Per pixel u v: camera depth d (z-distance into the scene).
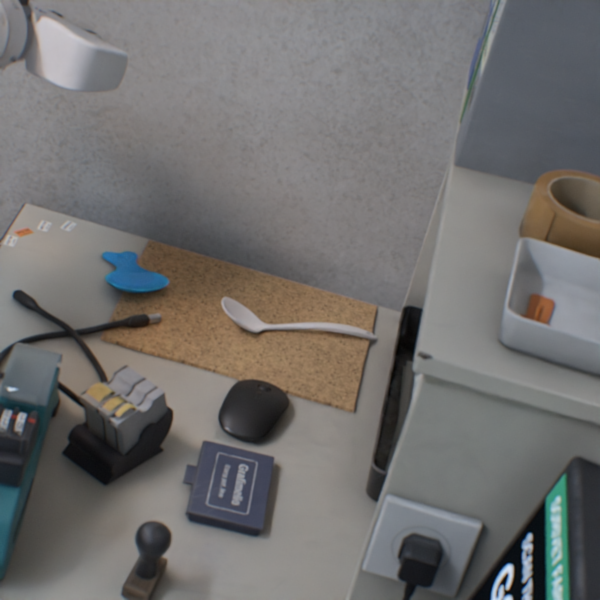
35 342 1.655
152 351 1.682
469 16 1.699
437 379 1.229
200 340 1.719
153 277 1.783
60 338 1.671
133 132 1.841
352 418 1.677
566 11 1.381
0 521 1.321
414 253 1.869
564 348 1.224
